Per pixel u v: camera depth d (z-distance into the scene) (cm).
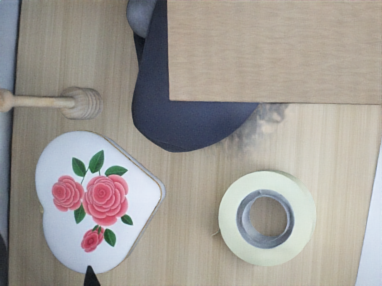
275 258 40.5
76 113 42.2
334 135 41.9
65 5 45.3
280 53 29.5
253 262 40.7
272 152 42.6
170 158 43.8
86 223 40.3
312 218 40.2
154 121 40.6
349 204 41.6
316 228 42.0
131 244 41.1
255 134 42.8
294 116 42.4
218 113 40.2
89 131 42.0
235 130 41.6
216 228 43.1
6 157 46.0
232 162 43.0
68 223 40.5
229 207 41.0
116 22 44.6
